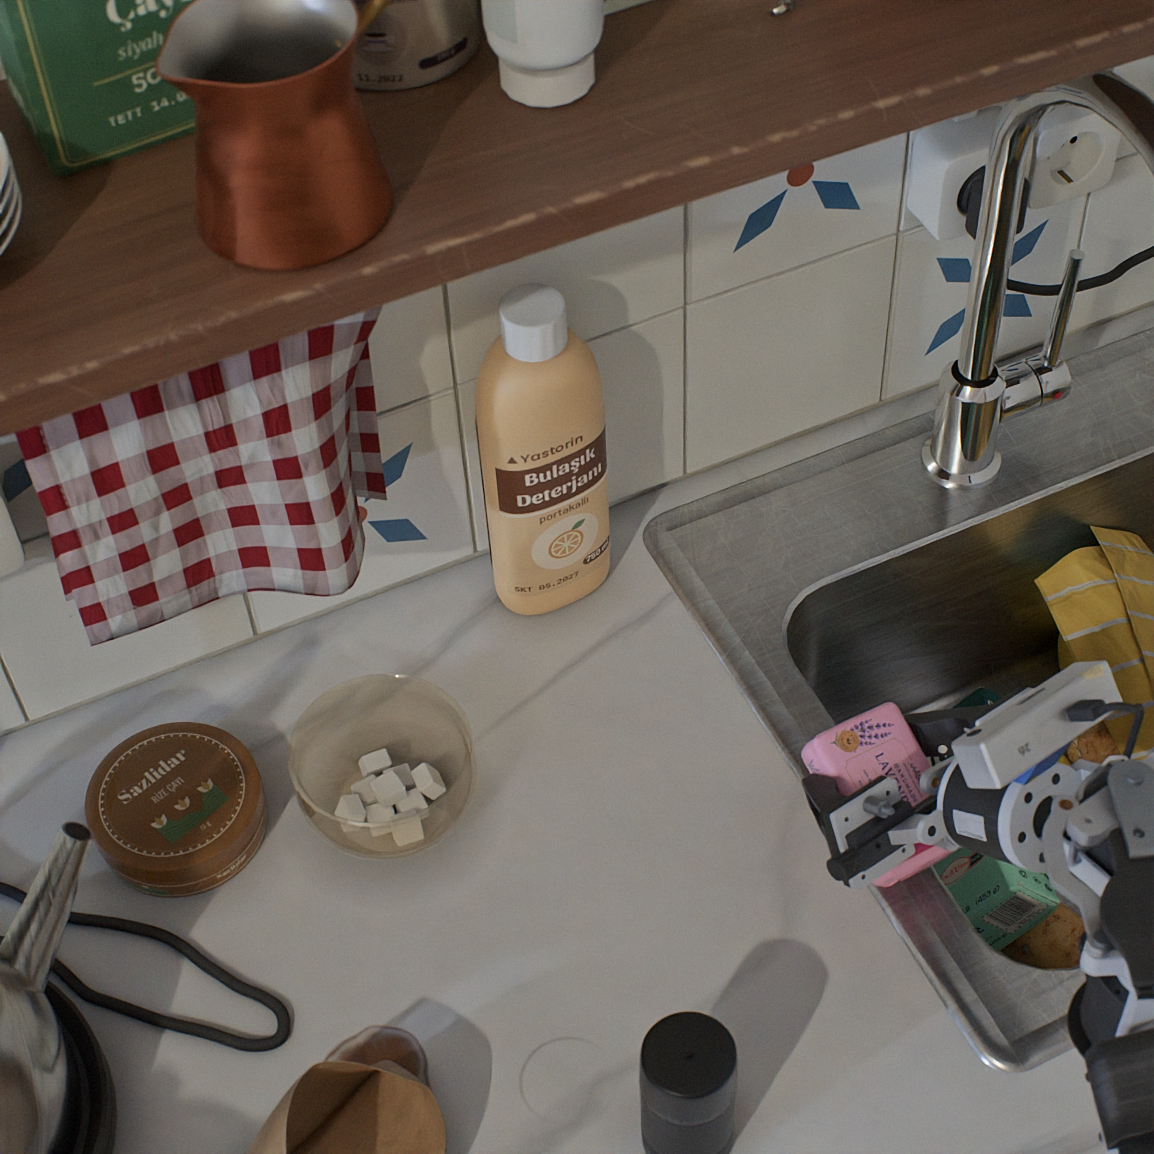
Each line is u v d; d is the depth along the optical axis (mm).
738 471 1307
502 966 1072
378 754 1138
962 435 1254
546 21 794
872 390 1324
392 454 1163
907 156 1175
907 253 1238
